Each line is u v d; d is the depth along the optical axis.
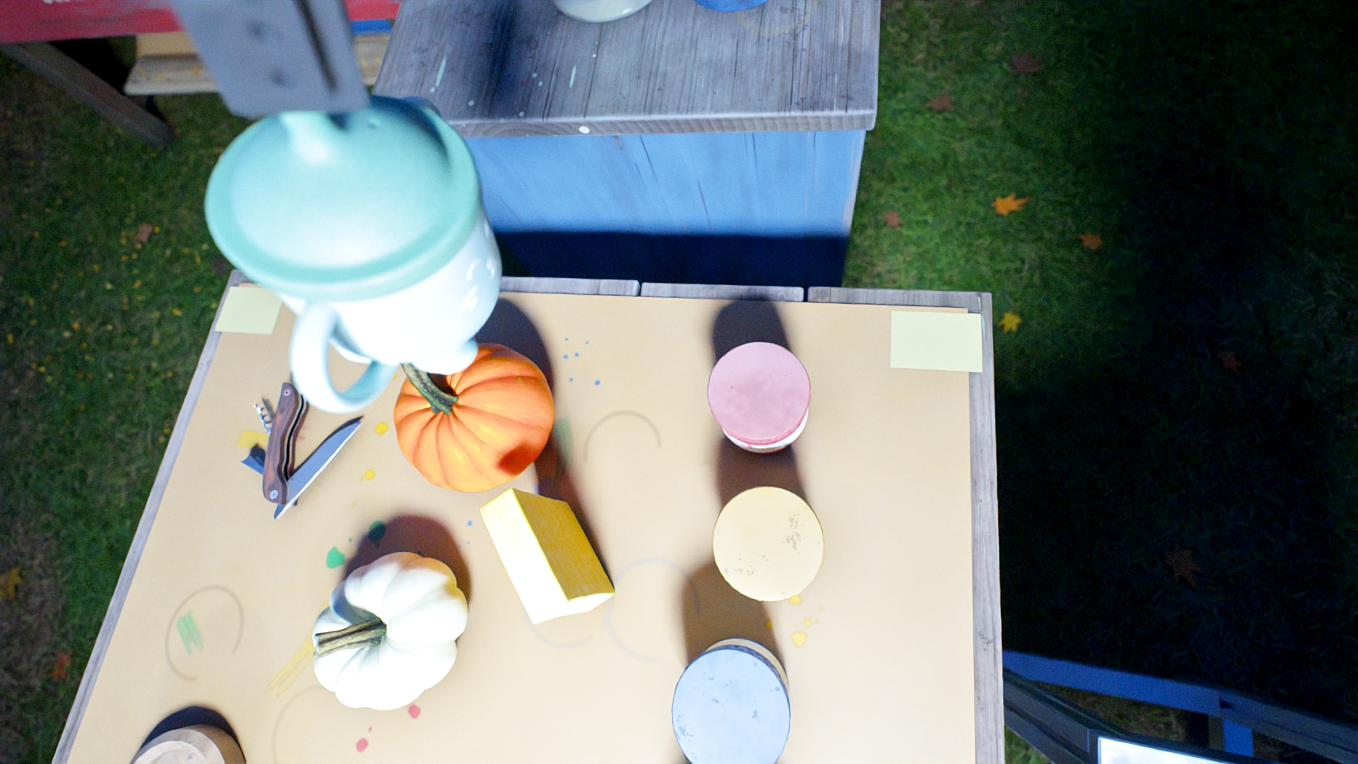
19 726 1.299
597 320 0.531
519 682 0.450
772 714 0.356
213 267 1.606
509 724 0.442
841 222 0.627
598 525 0.476
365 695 0.414
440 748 0.446
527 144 0.559
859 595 0.429
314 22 0.136
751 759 0.351
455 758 0.442
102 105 1.615
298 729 0.467
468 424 0.423
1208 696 0.862
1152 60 1.325
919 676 0.408
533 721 0.440
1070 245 1.231
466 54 0.545
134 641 0.513
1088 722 0.442
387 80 0.552
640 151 0.551
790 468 0.464
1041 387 1.153
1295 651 0.968
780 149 0.526
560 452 0.500
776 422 0.408
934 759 0.392
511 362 0.452
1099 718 0.466
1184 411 1.102
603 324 0.529
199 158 1.738
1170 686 0.873
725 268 0.759
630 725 0.429
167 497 0.551
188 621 0.510
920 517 0.438
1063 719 0.455
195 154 1.730
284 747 0.465
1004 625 1.048
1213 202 1.208
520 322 0.544
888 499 0.445
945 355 0.470
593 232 0.707
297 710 0.472
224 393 0.575
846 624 0.425
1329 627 0.969
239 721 0.477
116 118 1.666
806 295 0.809
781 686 0.360
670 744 0.421
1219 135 1.243
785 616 0.433
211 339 0.600
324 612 0.438
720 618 0.440
